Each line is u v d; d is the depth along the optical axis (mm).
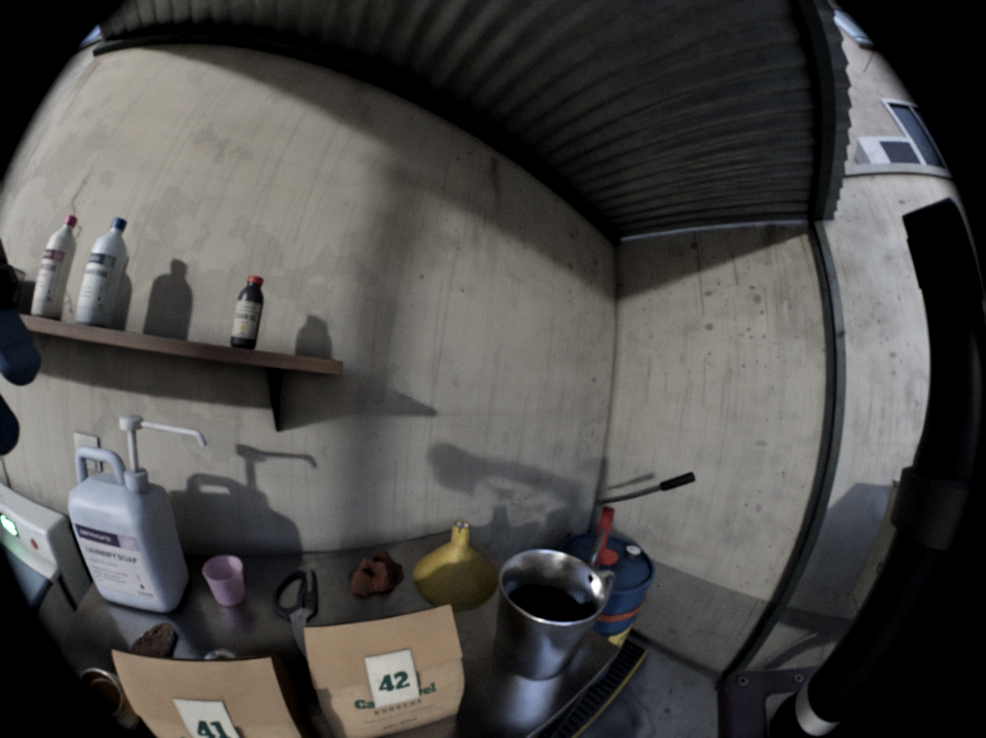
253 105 336
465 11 295
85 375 184
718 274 856
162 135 216
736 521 666
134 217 229
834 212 383
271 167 403
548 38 346
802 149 287
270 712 65
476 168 738
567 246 1023
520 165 850
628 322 1233
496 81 519
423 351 657
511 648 257
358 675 140
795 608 321
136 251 248
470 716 170
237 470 398
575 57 382
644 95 432
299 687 155
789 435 572
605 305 1217
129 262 241
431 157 642
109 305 184
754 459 670
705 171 598
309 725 104
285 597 311
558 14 277
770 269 662
